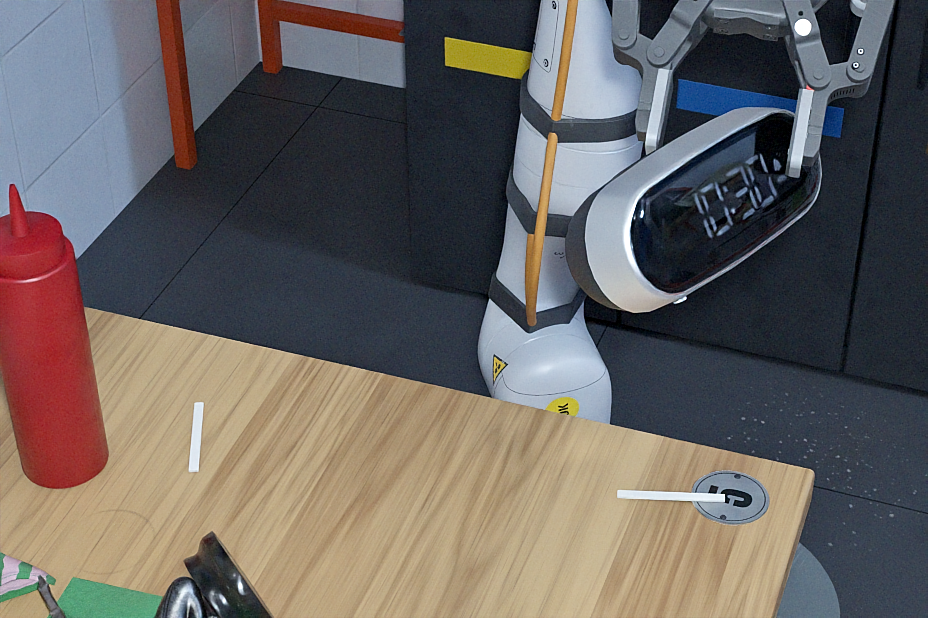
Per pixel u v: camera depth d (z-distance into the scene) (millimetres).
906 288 2262
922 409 2333
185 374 1233
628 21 875
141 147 2715
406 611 1061
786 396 2354
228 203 2711
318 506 1131
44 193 2480
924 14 2044
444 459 1164
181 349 1255
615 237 800
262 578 1083
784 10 868
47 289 1055
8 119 2357
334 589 1075
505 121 2331
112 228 2662
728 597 1068
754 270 2328
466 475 1152
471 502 1133
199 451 1169
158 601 1064
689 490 1140
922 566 2113
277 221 2674
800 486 1143
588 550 1099
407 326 2475
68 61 2467
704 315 2397
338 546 1103
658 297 809
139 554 1099
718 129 854
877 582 2094
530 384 1407
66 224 2554
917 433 2296
